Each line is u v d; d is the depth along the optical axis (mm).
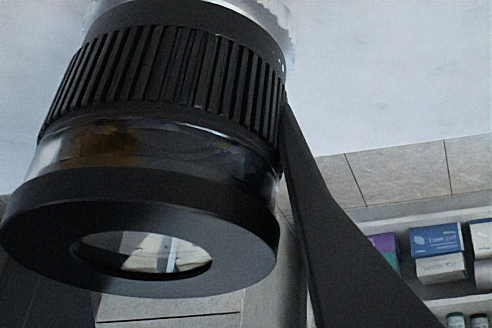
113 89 89
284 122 106
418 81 149
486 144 1622
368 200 1854
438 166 1704
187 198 78
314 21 130
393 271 76
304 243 83
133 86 90
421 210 1850
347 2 126
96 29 106
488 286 1710
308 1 125
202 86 93
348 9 128
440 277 1763
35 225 80
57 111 90
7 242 84
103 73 92
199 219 80
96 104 88
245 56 103
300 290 1971
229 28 106
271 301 1654
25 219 78
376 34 135
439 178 1763
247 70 103
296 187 92
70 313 102
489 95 155
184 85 91
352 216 1883
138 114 86
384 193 1821
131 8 105
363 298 73
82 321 104
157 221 80
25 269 93
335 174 1711
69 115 89
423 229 1831
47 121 91
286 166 97
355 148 173
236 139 91
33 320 91
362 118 161
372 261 78
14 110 151
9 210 80
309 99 153
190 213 78
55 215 78
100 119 85
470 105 158
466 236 1925
